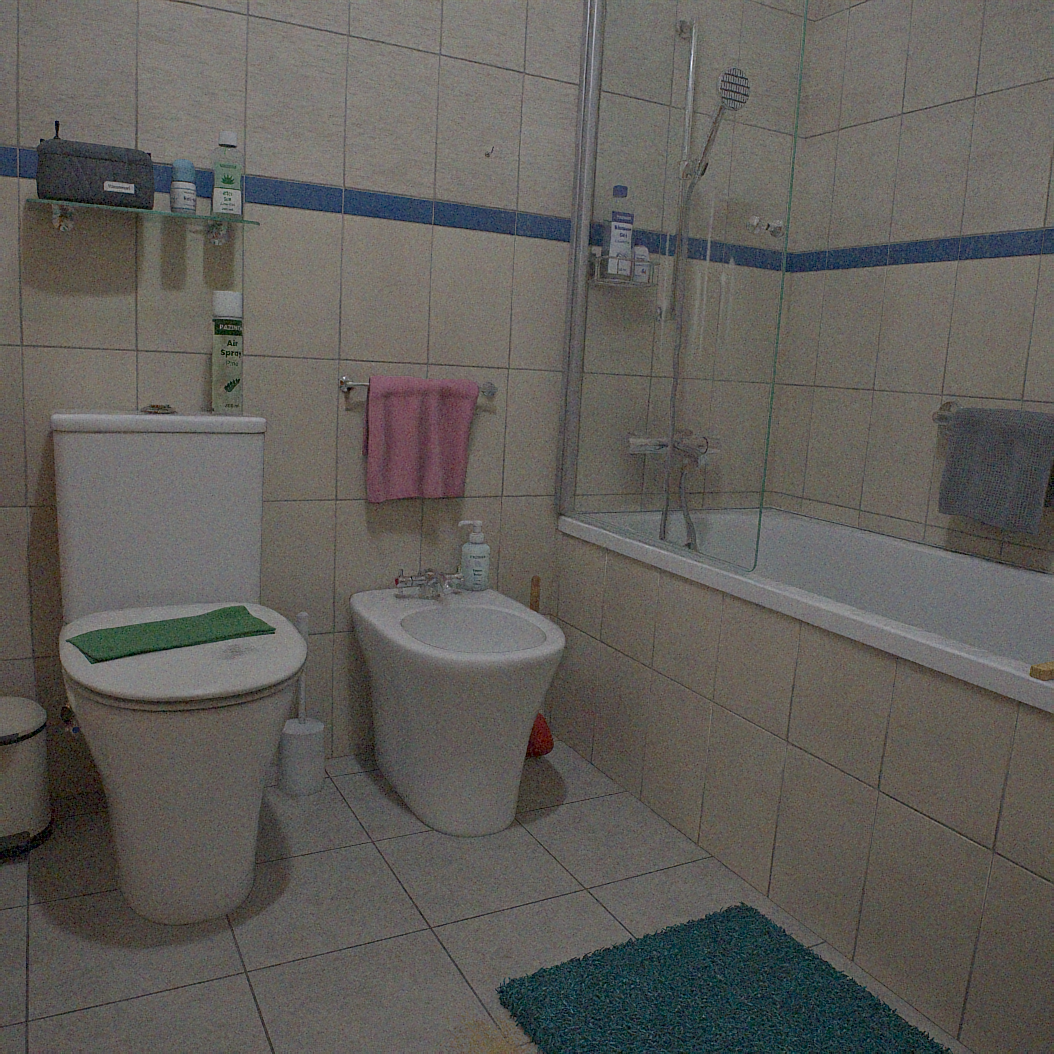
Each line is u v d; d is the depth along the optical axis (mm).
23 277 1642
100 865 1602
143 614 1564
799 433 2481
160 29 1670
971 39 1960
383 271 1955
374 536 2055
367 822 1821
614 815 1909
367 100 1872
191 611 1600
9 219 1614
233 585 1752
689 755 1818
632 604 1980
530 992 1310
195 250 1772
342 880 1611
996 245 1935
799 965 1400
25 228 1629
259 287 1842
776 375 2516
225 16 1718
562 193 2117
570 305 2153
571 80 2075
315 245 1879
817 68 2365
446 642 1969
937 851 1301
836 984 1354
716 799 1746
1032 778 1167
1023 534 1907
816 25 2360
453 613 1971
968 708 1251
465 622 1981
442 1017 1280
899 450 2187
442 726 1715
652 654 1921
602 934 1497
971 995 1252
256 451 1723
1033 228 1858
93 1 1610
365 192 1906
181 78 1703
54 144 1532
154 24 1664
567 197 2124
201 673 1303
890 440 2210
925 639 1317
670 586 1856
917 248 2117
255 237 1821
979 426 1897
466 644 1984
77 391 1720
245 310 1837
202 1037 1209
